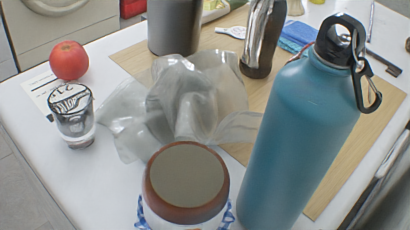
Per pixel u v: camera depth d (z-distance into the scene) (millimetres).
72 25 1860
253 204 333
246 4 756
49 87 505
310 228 379
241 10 732
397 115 537
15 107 469
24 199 1259
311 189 298
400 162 1201
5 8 1505
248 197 337
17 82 507
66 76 490
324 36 225
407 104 561
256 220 344
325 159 263
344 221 1327
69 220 402
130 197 388
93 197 382
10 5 1516
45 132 442
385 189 1076
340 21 213
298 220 385
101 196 384
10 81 507
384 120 522
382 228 629
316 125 234
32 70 531
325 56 222
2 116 461
